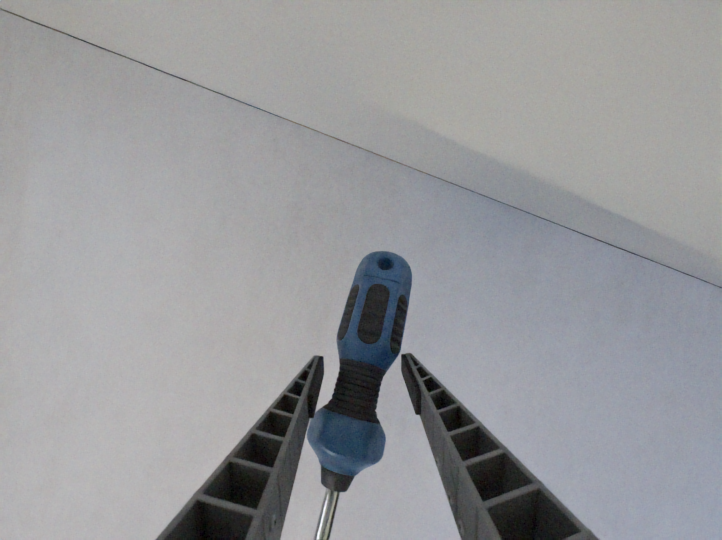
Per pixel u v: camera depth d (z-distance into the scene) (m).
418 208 0.374
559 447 0.379
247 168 0.362
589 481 0.381
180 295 0.353
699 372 0.394
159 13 0.257
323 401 0.361
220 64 0.300
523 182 0.317
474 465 0.061
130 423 0.346
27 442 0.338
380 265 0.137
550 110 0.211
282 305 0.361
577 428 0.382
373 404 0.108
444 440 0.070
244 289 0.358
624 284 0.390
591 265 0.388
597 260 0.388
